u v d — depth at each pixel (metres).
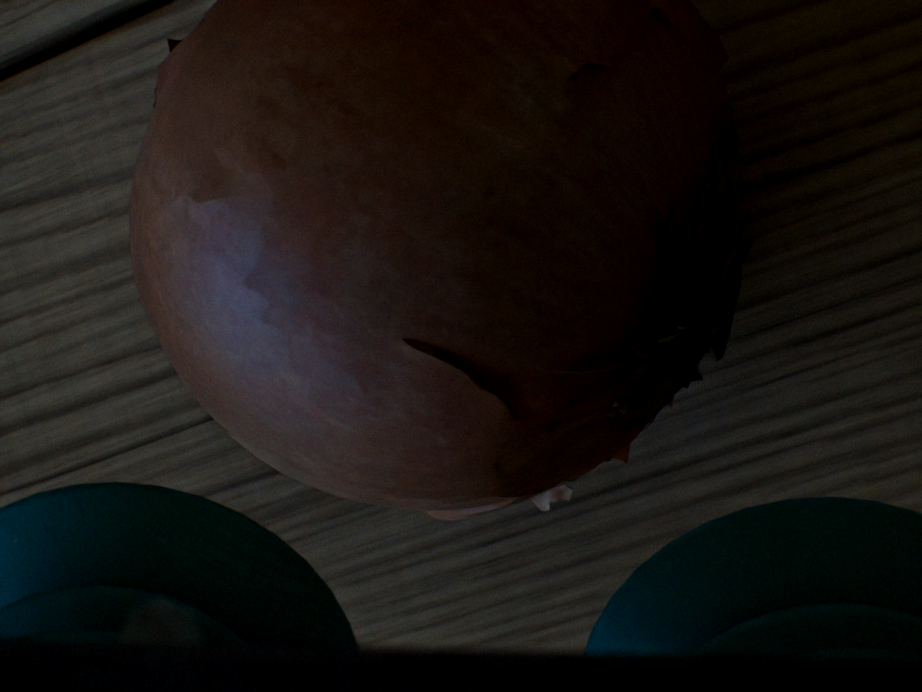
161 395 0.260
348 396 0.177
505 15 0.174
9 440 0.269
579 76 0.174
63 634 0.103
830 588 0.111
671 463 0.235
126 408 0.262
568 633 0.240
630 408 0.193
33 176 0.267
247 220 0.174
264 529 0.115
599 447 0.198
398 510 0.248
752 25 0.231
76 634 0.103
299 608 0.116
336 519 0.251
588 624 0.239
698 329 0.189
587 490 0.239
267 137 0.173
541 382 0.179
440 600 0.246
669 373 0.192
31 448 0.268
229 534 0.114
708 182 0.186
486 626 0.244
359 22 0.173
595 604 0.239
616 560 0.238
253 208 0.173
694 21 0.191
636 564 0.237
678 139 0.181
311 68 0.173
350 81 0.171
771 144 0.230
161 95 0.193
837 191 0.228
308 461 0.189
